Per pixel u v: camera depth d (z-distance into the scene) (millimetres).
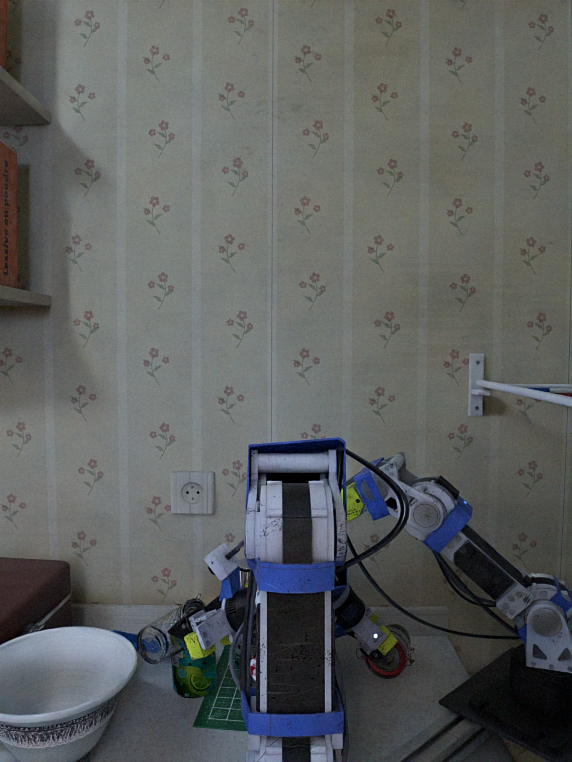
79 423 1012
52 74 979
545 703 703
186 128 984
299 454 519
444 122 983
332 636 448
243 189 990
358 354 1005
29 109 915
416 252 995
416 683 870
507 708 718
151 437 1014
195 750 718
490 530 1022
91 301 1001
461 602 1030
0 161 876
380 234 994
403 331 1003
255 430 1013
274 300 1000
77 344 1005
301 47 976
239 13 973
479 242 994
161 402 1010
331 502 443
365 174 988
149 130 984
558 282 998
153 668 908
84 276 998
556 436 1013
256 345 1005
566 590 731
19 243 995
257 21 973
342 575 857
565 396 666
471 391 993
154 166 988
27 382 1009
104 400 1010
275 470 515
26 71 978
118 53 977
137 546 1025
